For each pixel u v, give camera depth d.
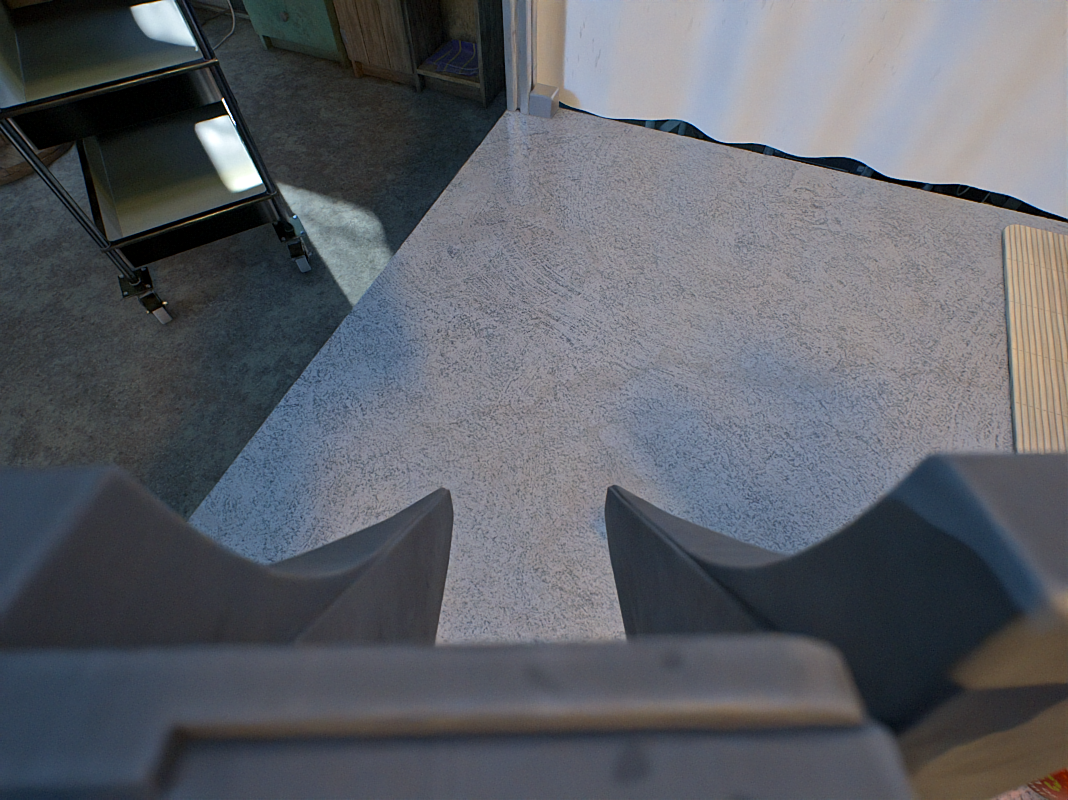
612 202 0.609
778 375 0.485
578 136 0.675
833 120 0.614
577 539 0.407
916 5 0.520
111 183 1.792
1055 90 0.530
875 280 0.546
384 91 2.376
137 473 1.421
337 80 2.423
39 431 1.487
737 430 0.456
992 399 0.472
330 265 1.819
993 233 0.582
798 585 0.051
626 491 0.132
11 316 1.703
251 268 1.812
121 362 1.609
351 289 1.762
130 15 1.633
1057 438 0.448
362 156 2.132
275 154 2.139
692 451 0.446
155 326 1.681
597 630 0.374
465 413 0.465
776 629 0.055
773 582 0.056
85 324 1.686
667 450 0.446
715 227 0.587
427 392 0.476
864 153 0.640
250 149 1.490
